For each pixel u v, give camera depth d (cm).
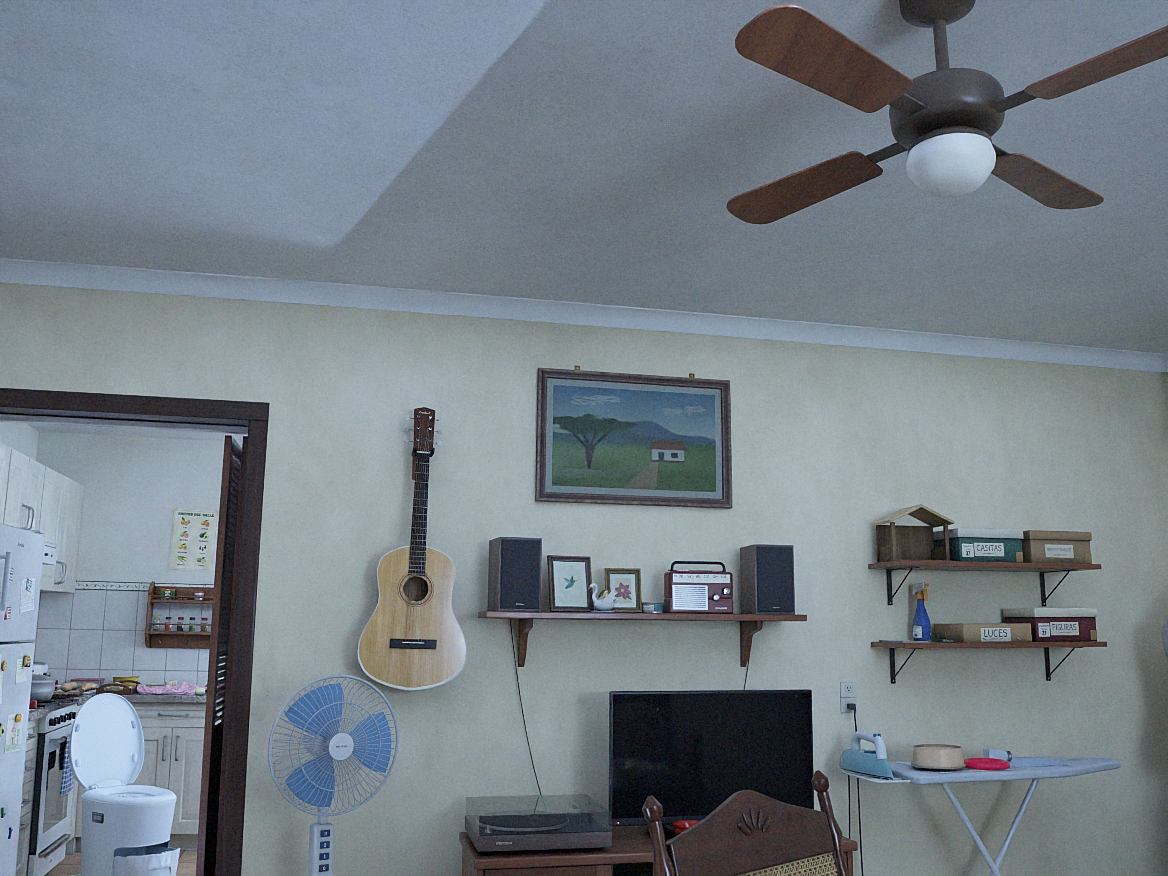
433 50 211.0
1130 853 396.2
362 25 201.9
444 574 342.7
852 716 379.9
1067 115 233.2
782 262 333.7
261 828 326.5
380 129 245.6
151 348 346.4
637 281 354.2
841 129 242.9
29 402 333.3
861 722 380.3
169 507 662.7
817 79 165.4
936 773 339.6
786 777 341.0
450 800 341.7
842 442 399.8
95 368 340.9
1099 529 420.1
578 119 240.0
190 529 662.9
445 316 372.4
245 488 344.5
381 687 343.4
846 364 406.6
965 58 210.6
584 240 316.7
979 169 176.3
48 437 653.2
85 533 647.8
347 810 301.6
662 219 299.4
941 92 174.7
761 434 392.5
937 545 392.8
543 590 362.1
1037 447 420.3
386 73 220.1
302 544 346.1
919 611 383.8
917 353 415.2
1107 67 160.3
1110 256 322.4
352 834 332.6
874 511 397.5
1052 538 387.7
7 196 284.3
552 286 360.4
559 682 357.4
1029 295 362.5
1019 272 339.0
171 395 345.1
